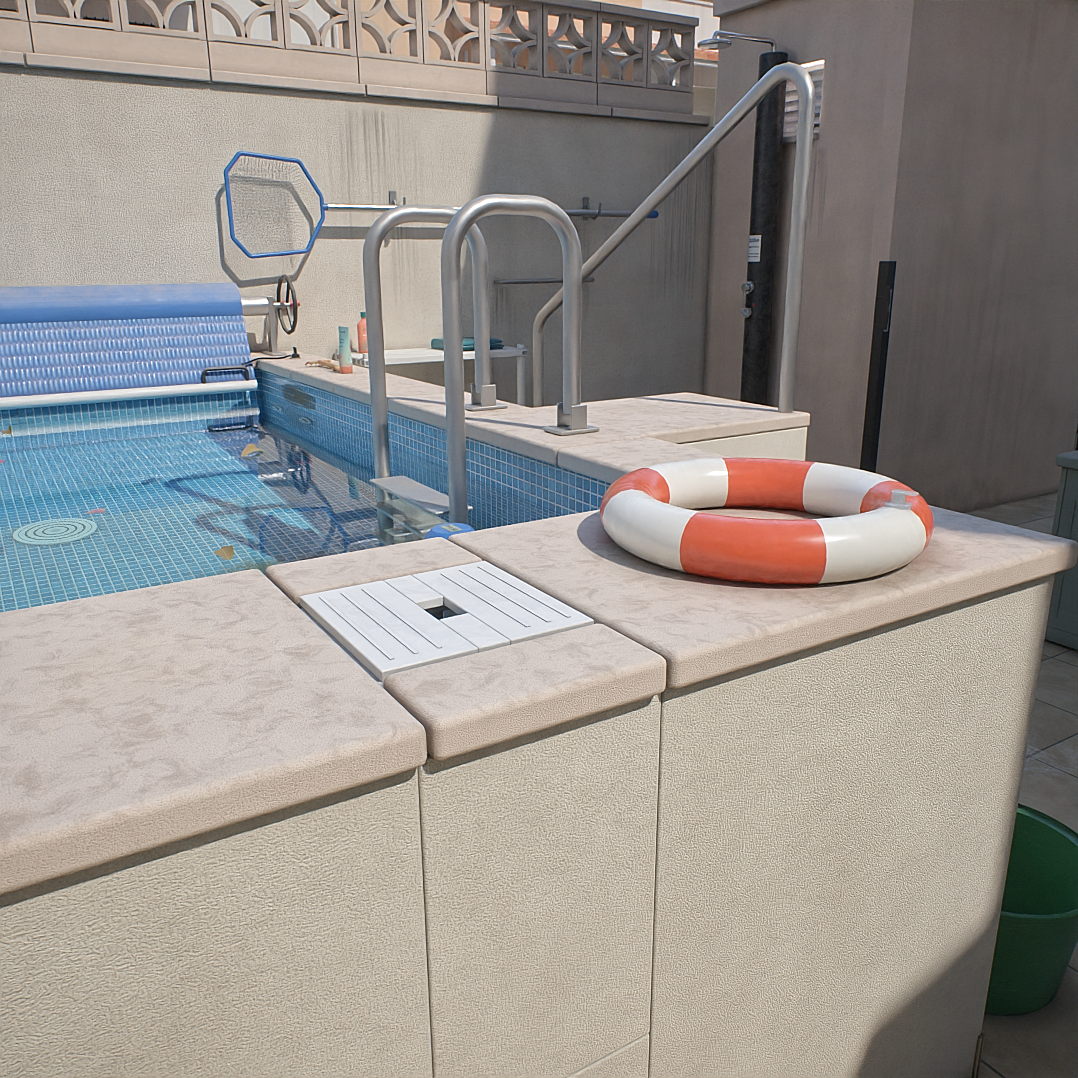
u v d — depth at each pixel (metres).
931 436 4.483
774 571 1.040
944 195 4.118
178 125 3.497
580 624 0.965
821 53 4.159
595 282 4.629
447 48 4.033
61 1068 0.678
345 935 0.781
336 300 3.970
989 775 1.282
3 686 0.827
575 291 1.926
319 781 0.712
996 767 1.287
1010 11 4.055
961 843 1.287
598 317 4.688
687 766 0.954
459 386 1.838
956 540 1.231
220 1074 0.750
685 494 1.342
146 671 0.855
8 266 3.322
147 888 0.679
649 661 0.871
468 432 2.166
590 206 4.510
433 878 0.816
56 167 3.326
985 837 1.318
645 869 0.958
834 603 1.011
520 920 0.883
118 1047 0.697
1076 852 1.699
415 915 0.815
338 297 3.971
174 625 0.963
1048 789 2.296
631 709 0.892
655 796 0.939
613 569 1.127
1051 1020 1.602
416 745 0.751
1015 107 4.225
